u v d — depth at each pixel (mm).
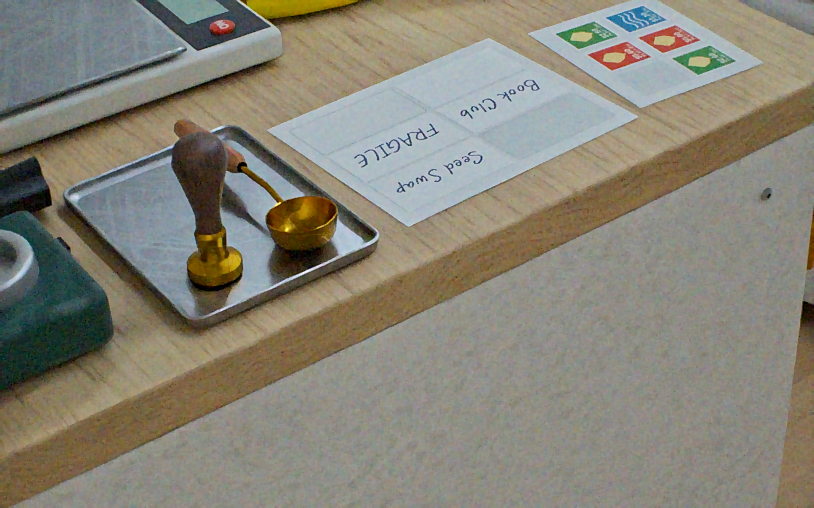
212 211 669
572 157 761
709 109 792
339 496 737
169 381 639
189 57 825
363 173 758
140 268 698
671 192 784
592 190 743
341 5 905
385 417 731
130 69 809
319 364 689
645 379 844
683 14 882
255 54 844
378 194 742
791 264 881
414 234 714
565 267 760
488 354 755
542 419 805
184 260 702
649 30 866
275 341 664
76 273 651
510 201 732
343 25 891
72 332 638
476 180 747
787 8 1800
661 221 789
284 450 700
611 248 775
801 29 1801
